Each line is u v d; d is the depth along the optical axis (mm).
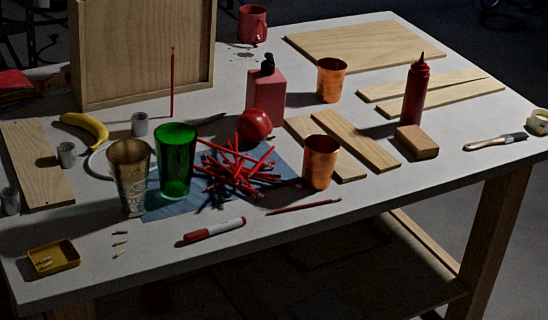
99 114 1854
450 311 2374
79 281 1355
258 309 2125
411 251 2404
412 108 1869
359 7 4748
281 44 2273
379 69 2185
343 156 1757
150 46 1859
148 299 2074
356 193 1658
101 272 1382
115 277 1374
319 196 1639
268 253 2346
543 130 1937
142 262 1416
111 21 1768
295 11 4599
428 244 2470
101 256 1419
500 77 4076
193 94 1973
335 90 1968
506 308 2530
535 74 4160
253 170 1629
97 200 1564
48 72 2023
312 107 1963
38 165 1630
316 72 2134
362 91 2035
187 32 1892
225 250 1477
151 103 1918
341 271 2301
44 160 1648
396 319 2140
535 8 5108
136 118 1791
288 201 1615
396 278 2290
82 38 1744
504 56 4325
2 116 1814
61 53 3902
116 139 1765
